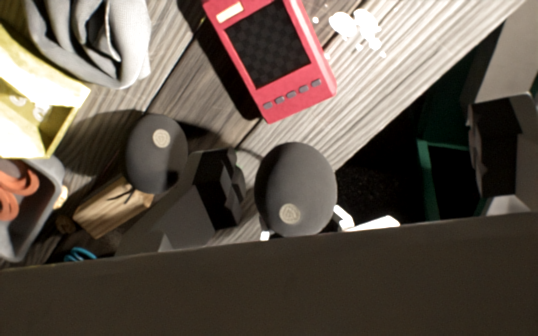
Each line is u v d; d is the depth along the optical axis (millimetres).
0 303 115
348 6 503
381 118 575
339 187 1736
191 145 645
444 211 1726
